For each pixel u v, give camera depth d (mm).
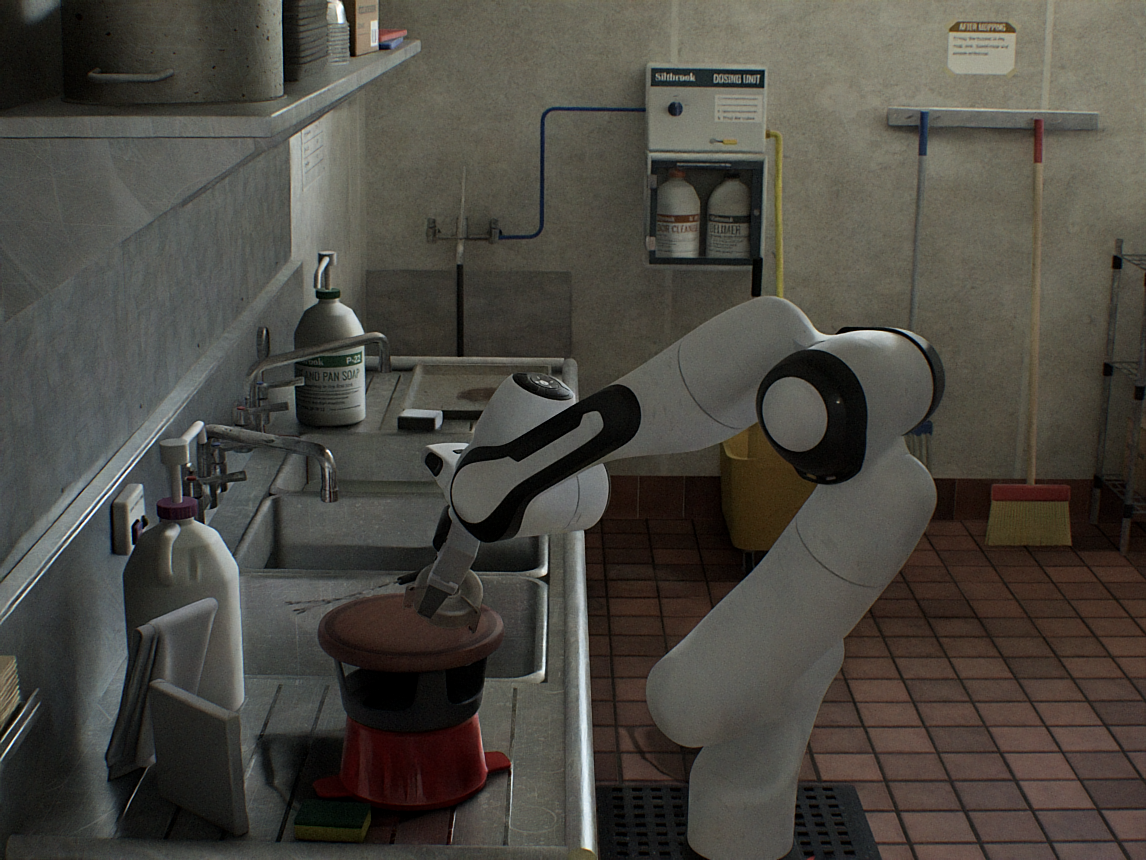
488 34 5642
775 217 5661
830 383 1535
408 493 3328
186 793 2048
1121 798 3999
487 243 5816
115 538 2438
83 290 2390
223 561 2284
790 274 5850
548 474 1754
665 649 4891
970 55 5666
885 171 5763
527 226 5803
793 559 1651
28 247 1990
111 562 2435
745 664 1678
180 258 3016
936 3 5623
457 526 1981
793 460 1575
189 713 2004
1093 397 5965
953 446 6006
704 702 1670
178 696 2016
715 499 6043
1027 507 5762
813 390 1539
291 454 3580
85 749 2214
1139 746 4275
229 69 2057
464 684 2176
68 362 2320
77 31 2048
